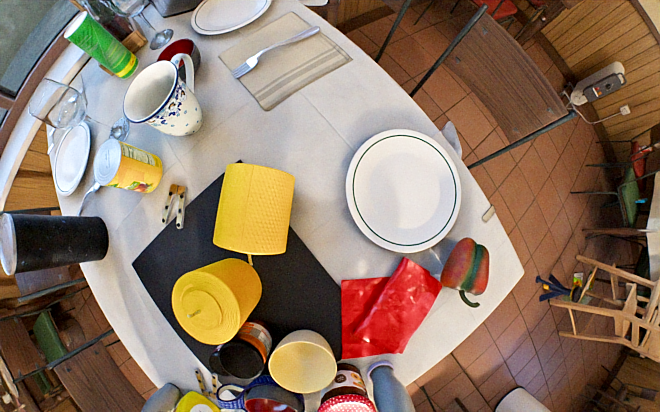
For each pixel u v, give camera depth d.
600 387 0.947
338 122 0.330
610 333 1.006
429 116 1.105
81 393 0.266
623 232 0.677
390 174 0.319
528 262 1.061
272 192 0.235
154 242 0.315
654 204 0.458
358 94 0.333
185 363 0.307
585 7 0.542
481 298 0.315
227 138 0.328
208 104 0.332
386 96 0.333
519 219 1.077
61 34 0.274
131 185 0.267
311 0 0.430
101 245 0.299
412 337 0.312
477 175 1.089
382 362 0.303
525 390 0.992
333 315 0.311
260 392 0.242
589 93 0.806
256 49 0.336
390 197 0.317
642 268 0.598
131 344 0.307
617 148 0.951
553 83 1.142
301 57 0.335
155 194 0.323
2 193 0.298
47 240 0.181
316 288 0.313
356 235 0.321
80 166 0.320
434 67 0.494
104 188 0.324
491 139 1.102
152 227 0.320
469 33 0.351
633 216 0.618
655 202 0.454
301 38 0.330
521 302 1.047
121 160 0.227
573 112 0.263
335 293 0.312
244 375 0.228
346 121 0.330
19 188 0.379
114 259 0.317
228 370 0.228
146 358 0.306
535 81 0.308
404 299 0.292
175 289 0.213
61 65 0.317
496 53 0.341
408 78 1.119
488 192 1.084
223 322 0.210
